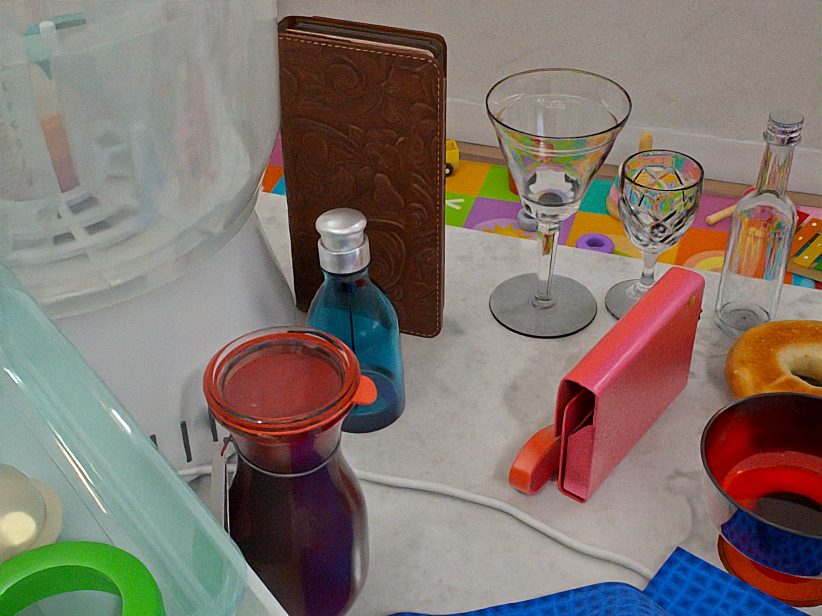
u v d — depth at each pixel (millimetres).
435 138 664
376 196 700
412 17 2628
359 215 641
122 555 378
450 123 2737
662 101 2552
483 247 828
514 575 606
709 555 615
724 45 2440
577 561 612
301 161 704
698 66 2483
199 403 633
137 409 613
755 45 2421
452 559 614
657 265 808
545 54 2576
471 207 2531
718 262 2362
